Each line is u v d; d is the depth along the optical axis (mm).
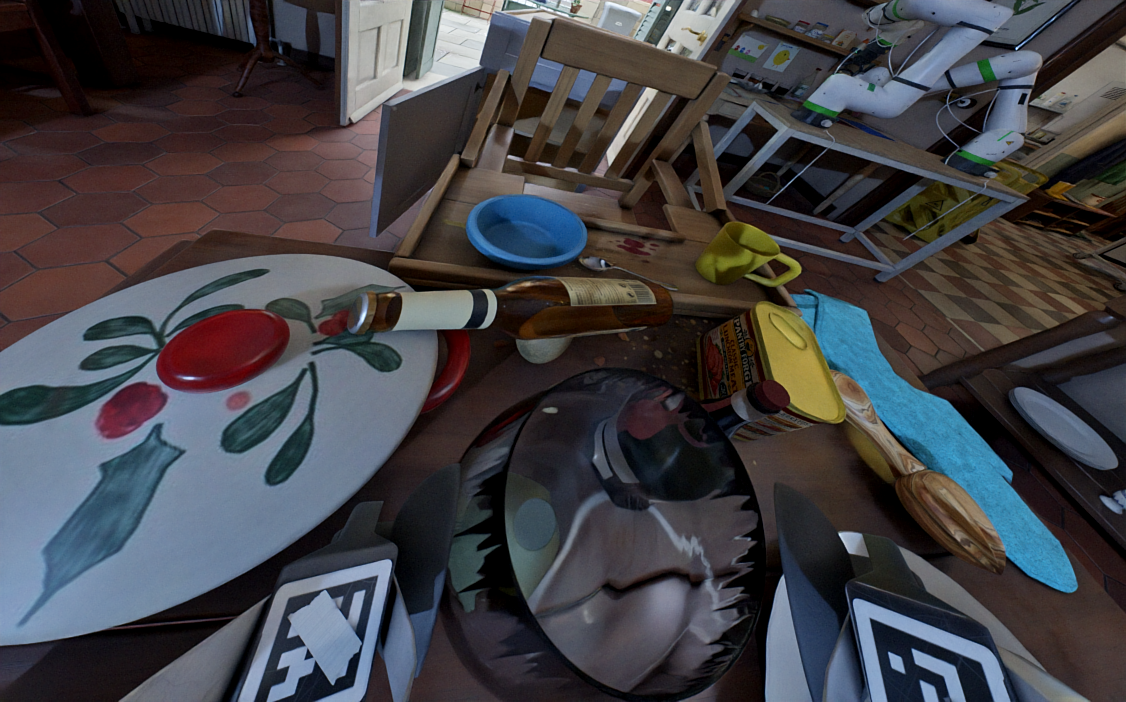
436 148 1174
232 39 2038
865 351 393
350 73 1531
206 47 1987
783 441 291
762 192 2445
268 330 154
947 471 300
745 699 172
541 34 555
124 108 1365
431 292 203
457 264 332
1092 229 4786
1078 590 259
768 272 443
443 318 195
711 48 1541
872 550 79
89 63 1378
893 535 254
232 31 1901
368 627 64
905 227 2743
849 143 1378
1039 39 1767
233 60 1949
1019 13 1872
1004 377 1303
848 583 67
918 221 2691
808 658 69
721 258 397
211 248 291
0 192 945
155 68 1661
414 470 209
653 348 332
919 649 58
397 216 1127
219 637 54
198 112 1474
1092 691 213
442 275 303
